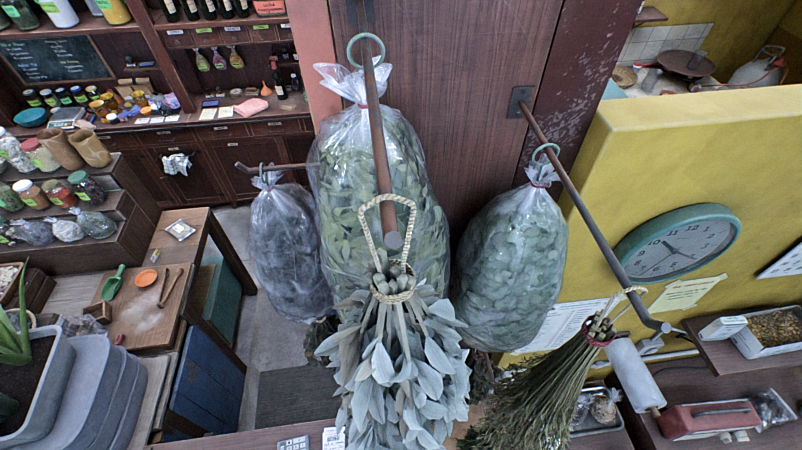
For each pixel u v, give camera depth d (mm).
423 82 502
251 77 2822
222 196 3189
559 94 545
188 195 3139
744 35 3114
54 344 1202
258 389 2336
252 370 2415
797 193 726
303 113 2676
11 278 1622
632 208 692
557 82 529
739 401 1227
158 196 3105
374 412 313
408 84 502
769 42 3156
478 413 1396
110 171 1718
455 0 431
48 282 1762
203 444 1336
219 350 2063
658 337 1241
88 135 1688
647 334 1214
